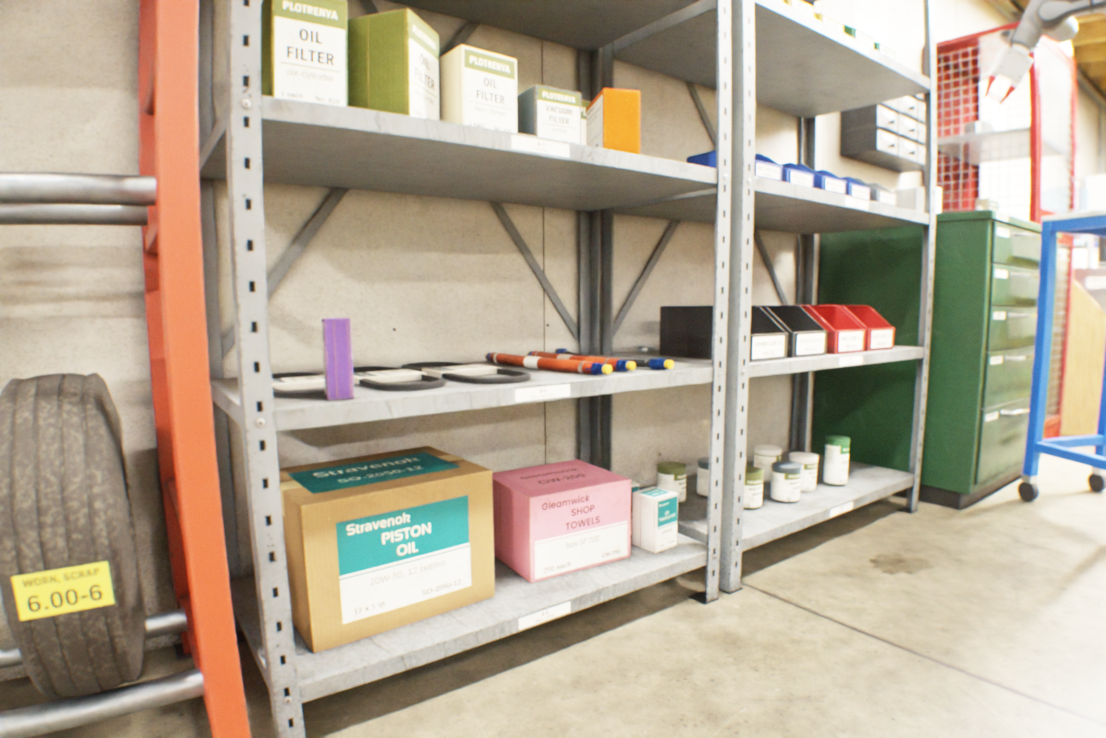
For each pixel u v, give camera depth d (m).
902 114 2.264
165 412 1.079
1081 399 2.742
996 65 1.895
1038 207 2.315
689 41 1.483
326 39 0.833
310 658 0.936
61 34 0.951
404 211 1.351
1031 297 2.036
